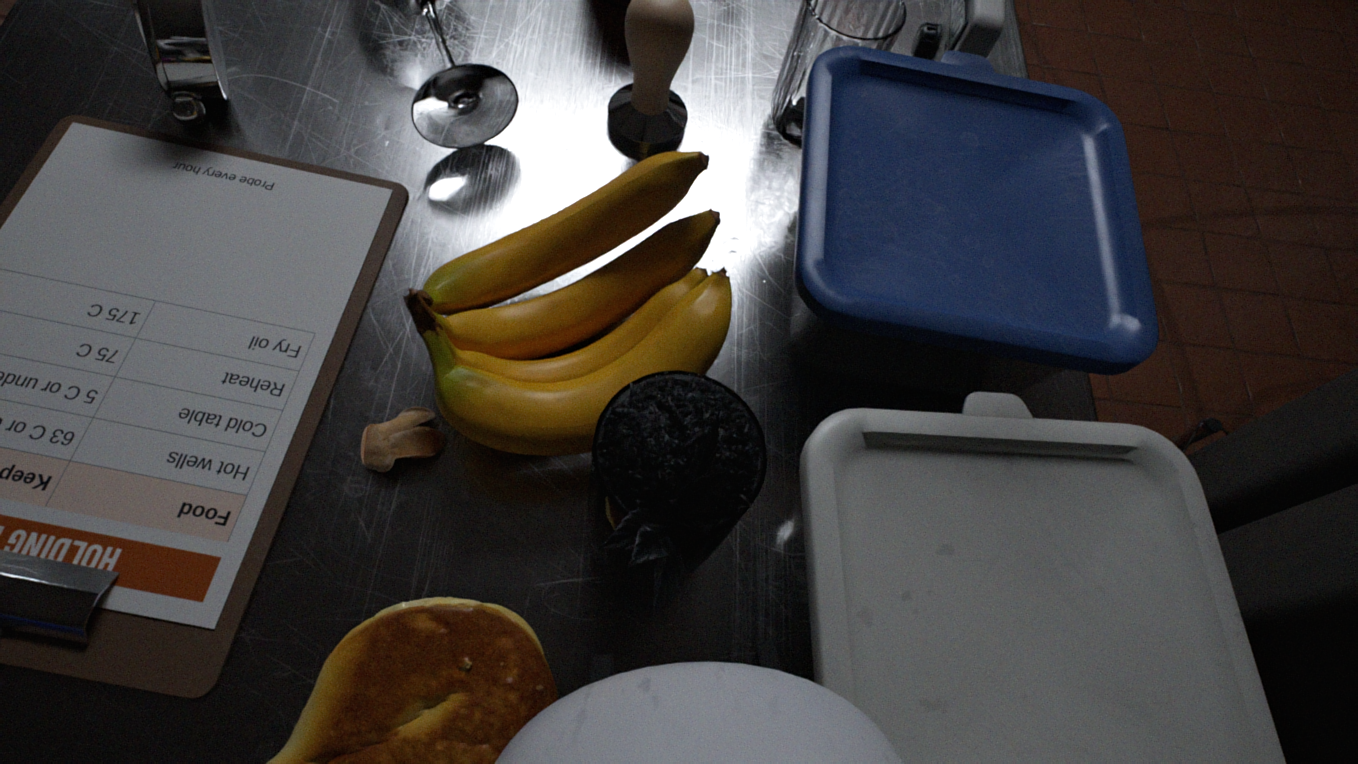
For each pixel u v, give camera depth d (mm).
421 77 531
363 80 523
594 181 511
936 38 549
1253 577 902
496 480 417
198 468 396
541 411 376
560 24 568
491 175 503
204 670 359
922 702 302
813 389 464
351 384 430
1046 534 338
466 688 321
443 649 323
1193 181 1865
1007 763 296
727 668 126
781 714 113
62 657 354
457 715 317
